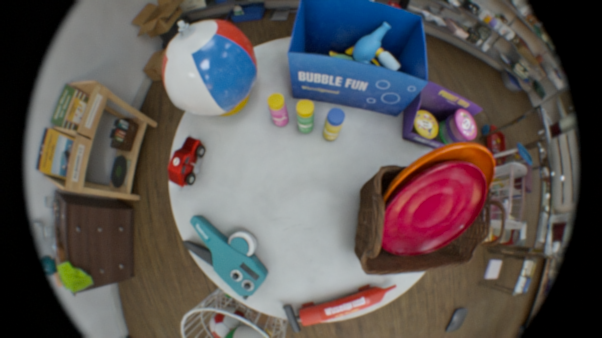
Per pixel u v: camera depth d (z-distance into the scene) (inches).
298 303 14.38
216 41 10.24
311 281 14.91
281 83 19.65
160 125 52.50
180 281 40.59
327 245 15.68
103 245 29.04
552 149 14.75
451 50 58.37
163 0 39.39
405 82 12.73
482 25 38.48
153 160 49.58
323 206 16.51
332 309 12.72
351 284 14.68
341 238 15.78
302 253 15.58
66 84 17.99
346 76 14.07
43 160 13.36
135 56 44.66
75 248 18.36
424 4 46.49
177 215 16.59
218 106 13.35
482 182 10.03
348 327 36.80
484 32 41.10
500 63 43.37
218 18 65.49
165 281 40.35
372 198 12.25
